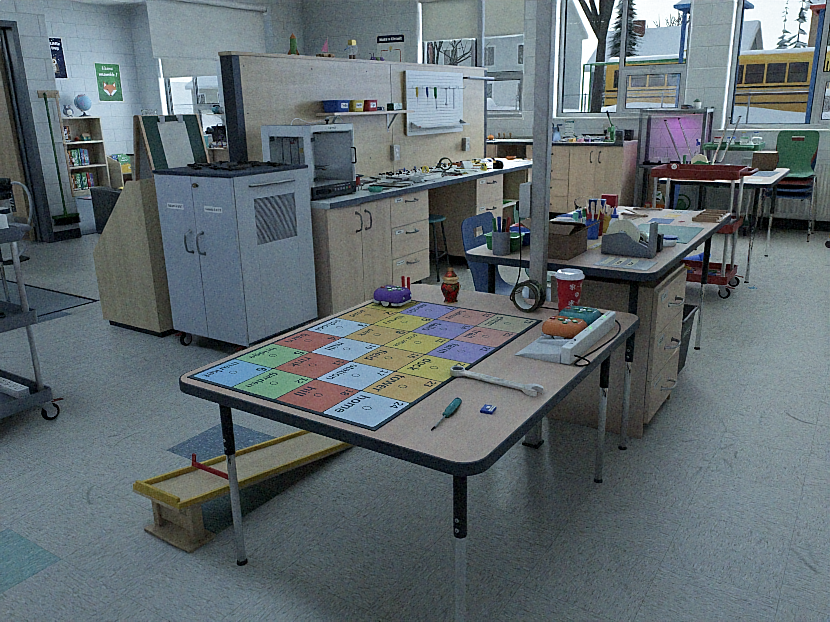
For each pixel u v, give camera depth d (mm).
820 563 1983
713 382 3260
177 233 3653
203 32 8259
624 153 7141
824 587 1886
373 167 5290
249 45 8875
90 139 11010
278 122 4392
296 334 2159
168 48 7892
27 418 3027
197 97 11333
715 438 2724
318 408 1628
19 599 1904
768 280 5049
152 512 2302
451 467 1383
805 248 6082
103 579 1978
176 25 7937
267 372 1855
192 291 3708
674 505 2281
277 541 2135
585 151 7317
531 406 1622
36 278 5565
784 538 2099
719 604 1831
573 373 1813
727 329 4000
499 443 1450
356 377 1809
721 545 2072
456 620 1606
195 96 11319
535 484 2423
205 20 8259
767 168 5485
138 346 3919
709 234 3060
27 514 2305
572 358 1875
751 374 3345
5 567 2039
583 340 1932
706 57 7002
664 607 1824
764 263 5565
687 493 2348
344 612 1830
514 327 2183
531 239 2465
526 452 2645
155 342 3980
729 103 7110
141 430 2892
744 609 1811
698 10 6934
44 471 2579
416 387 1737
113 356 3767
